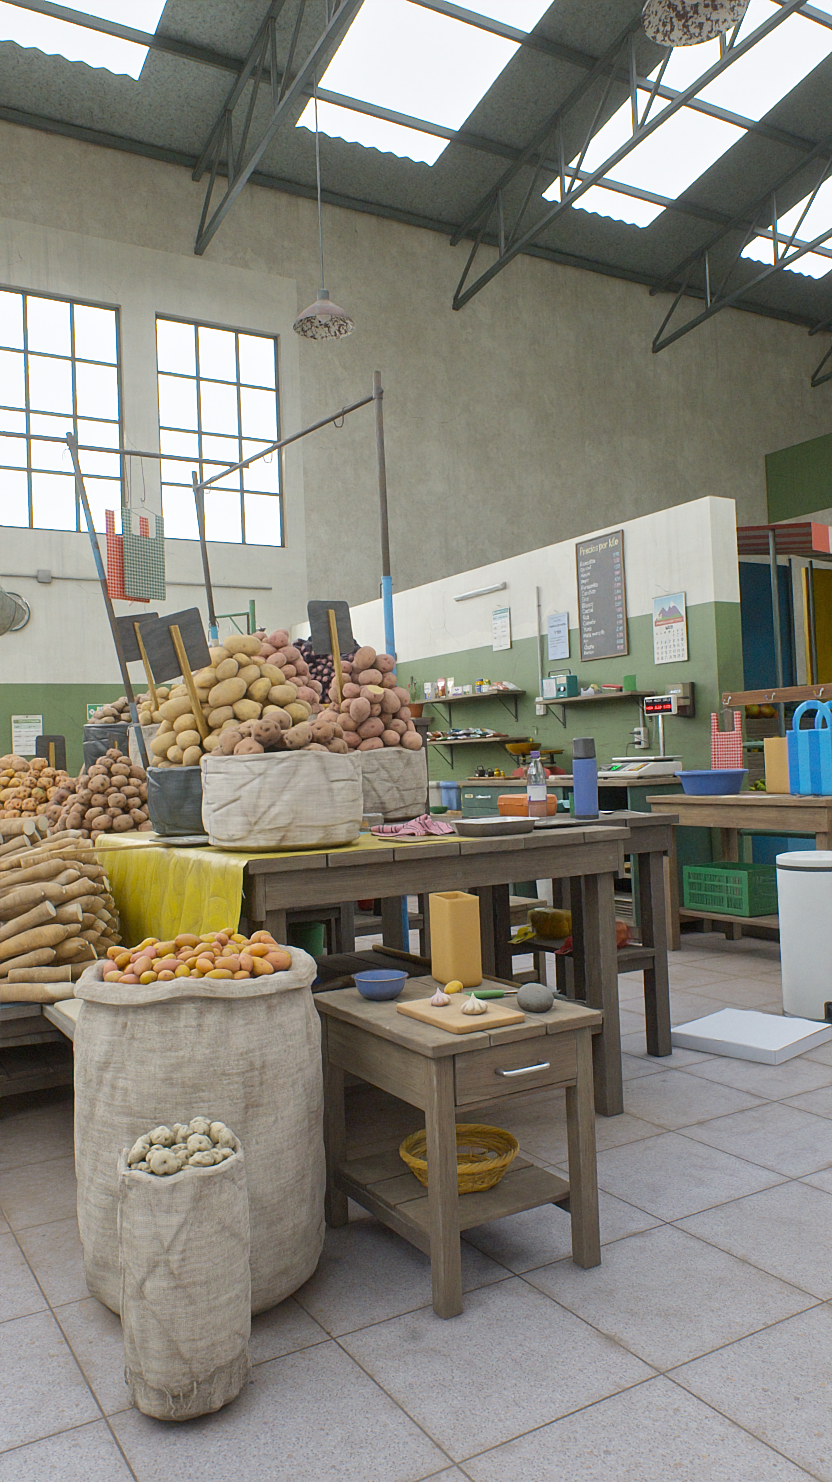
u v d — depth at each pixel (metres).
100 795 3.966
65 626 9.581
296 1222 1.966
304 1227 1.984
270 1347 1.849
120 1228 1.672
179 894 2.788
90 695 9.665
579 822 3.093
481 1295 1.999
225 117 9.644
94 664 9.696
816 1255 2.104
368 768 3.620
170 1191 1.620
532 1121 2.935
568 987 3.917
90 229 9.860
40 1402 1.713
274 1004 1.976
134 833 3.584
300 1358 1.811
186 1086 1.868
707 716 5.871
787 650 8.745
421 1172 2.131
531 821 2.922
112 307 10.011
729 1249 2.143
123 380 9.964
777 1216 2.285
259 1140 1.916
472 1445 1.565
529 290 12.448
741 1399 1.650
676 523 6.047
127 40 8.811
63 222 9.737
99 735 5.539
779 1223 2.251
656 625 6.186
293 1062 1.977
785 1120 2.866
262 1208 1.906
